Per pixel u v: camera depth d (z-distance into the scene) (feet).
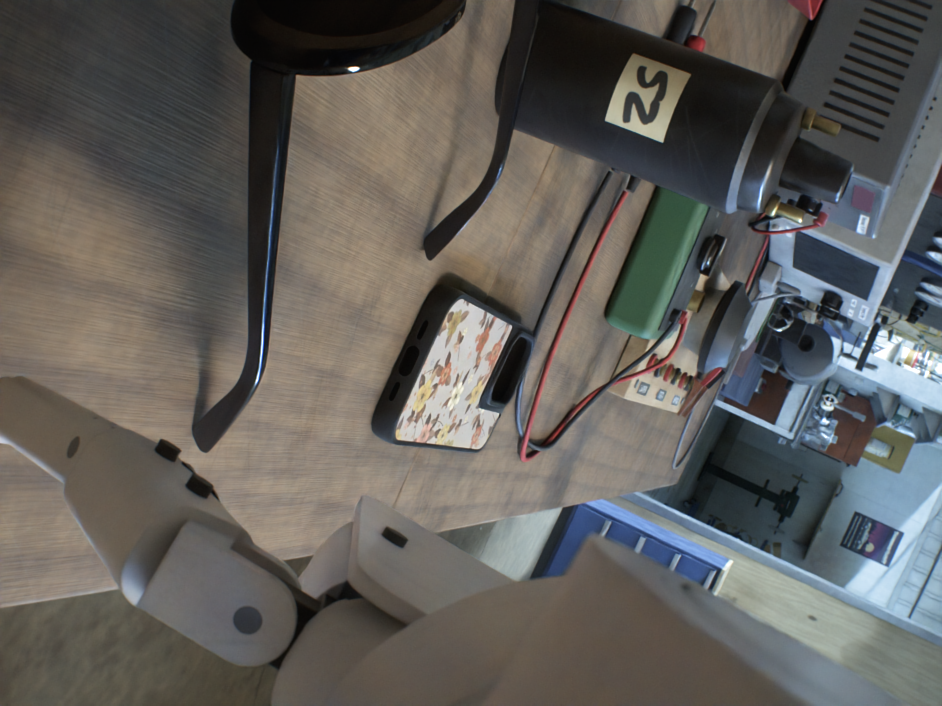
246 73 0.992
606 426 3.237
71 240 0.872
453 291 1.613
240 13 0.886
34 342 0.880
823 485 39.555
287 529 1.500
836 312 5.042
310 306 1.297
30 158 0.790
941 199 5.721
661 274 2.552
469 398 1.850
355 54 0.853
